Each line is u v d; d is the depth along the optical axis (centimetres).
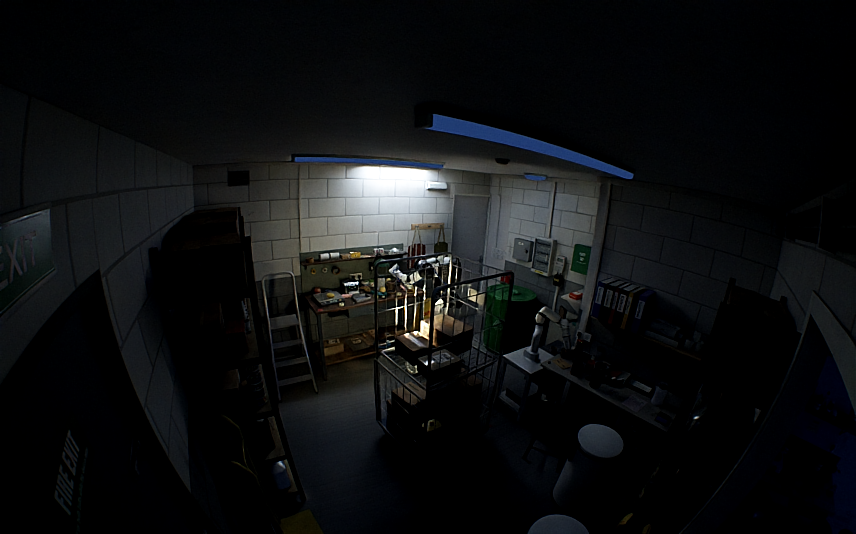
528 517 189.9
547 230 409.2
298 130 116.5
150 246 107.8
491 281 524.1
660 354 228.9
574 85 49.2
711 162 82.3
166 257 137.8
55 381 27.2
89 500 22.4
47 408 21.2
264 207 308.2
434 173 423.0
